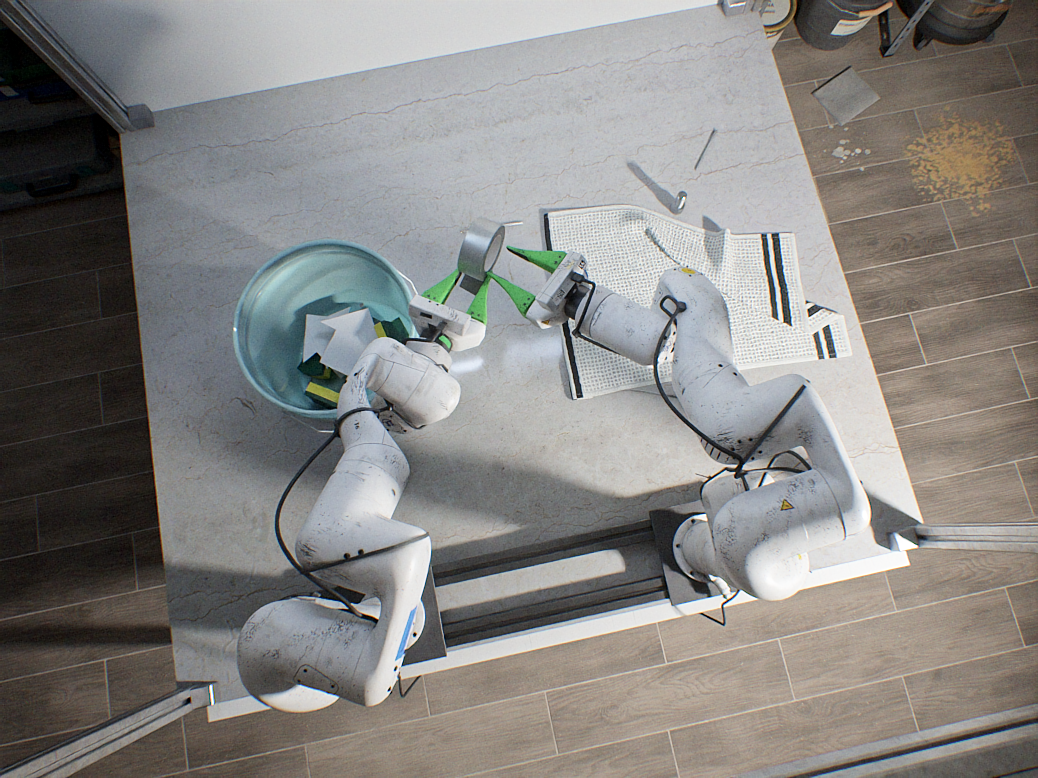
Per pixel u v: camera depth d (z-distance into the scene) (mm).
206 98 1601
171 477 1437
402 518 1418
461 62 1628
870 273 2328
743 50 1631
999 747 350
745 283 1500
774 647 2091
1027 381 2251
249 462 1442
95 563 2149
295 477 877
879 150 2418
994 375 2256
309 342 1407
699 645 2093
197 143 1589
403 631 764
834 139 2427
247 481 1434
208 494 1429
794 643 2093
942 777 348
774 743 2037
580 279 1008
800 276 1518
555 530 1412
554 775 2023
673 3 1623
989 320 2293
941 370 2260
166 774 2028
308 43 1503
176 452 1447
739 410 813
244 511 1422
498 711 2058
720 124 1593
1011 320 2293
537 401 1465
